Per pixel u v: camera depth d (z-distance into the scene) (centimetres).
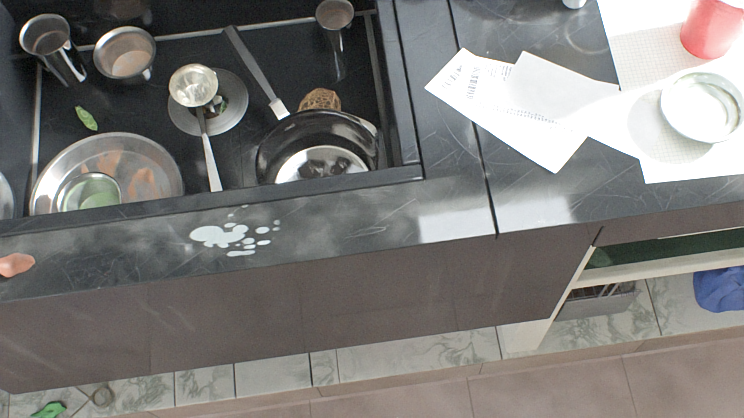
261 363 147.0
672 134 88.8
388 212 85.7
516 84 91.8
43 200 110.5
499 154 88.3
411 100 91.7
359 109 117.8
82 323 92.2
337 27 123.0
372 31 114.7
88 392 145.5
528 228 84.6
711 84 89.9
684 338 151.7
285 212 85.9
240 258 83.8
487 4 96.8
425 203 86.0
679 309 149.6
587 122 89.5
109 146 114.1
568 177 87.0
